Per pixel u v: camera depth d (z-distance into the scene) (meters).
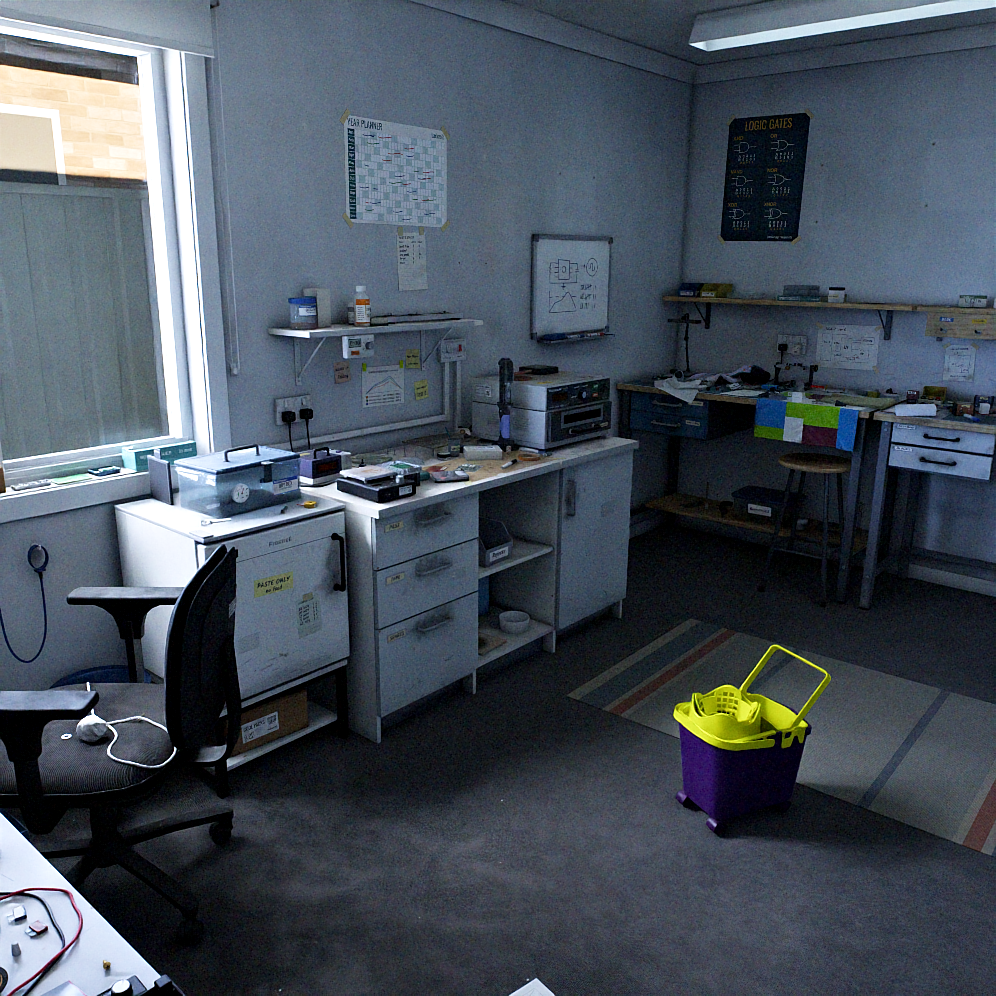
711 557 4.606
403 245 3.311
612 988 1.875
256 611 2.469
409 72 3.187
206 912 2.085
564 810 2.483
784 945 1.996
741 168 4.502
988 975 1.913
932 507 4.209
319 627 2.653
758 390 4.273
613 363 4.498
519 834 2.378
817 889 2.175
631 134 4.263
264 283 2.896
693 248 4.762
